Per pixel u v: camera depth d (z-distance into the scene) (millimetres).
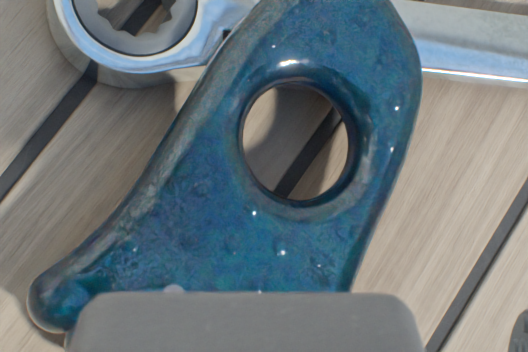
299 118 276
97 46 252
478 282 282
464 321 278
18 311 247
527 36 291
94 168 259
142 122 264
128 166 261
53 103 259
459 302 280
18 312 247
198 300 105
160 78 261
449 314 278
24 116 257
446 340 276
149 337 98
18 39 260
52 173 255
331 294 107
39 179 254
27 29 261
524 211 290
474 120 291
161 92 267
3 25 260
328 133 279
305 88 276
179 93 269
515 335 183
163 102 267
